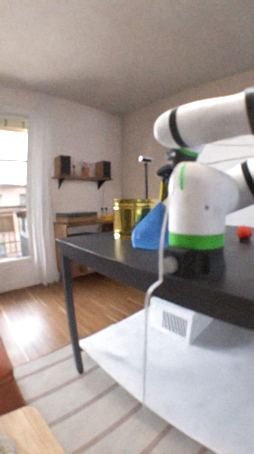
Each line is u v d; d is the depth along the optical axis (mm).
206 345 892
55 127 2282
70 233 2569
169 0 849
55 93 2131
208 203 371
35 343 1180
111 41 1310
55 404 703
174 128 407
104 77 1886
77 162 2568
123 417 658
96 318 1574
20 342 1164
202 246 382
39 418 350
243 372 655
